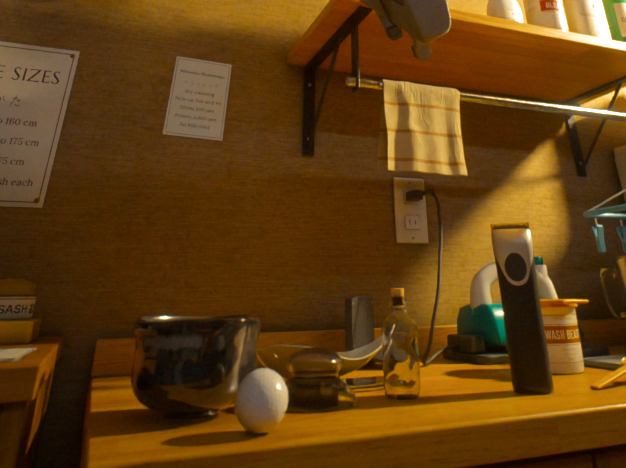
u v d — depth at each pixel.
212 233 0.909
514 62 1.108
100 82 0.948
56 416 0.734
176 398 0.459
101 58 0.967
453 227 1.083
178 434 0.430
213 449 0.386
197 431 0.439
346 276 0.962
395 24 0.635
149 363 0.474
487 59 1.091
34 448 0.613
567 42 1.023
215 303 0.865
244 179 0.969
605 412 0.506
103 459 0.366
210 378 0.467
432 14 0.563
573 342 0.726
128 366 0.769
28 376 0.428
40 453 0.712
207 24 1.075
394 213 1.049
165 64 1.007
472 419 0.464
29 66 0.914
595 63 1.119
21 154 0.853
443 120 0.890
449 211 1.096
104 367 0.758
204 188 0.936
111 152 0.905
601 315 1.123
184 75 1.009
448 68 1.132
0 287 0.667
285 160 1.013
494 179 1.170
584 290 1.134
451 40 1.007
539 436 0.473
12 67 0.903
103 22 0.997
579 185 1.252
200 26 1.067
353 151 1.073
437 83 1.212
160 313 0.831
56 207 0.841
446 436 0.445
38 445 0.682
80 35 0.971
